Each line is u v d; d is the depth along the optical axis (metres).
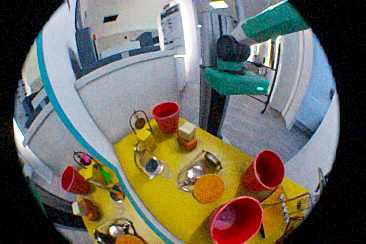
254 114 1.179
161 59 0.364
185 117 1.310
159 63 0.368
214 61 0.390
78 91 0.181
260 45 2.853
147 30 4.109
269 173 0.140
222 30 0.274
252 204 0.084
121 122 0.360
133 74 0.312
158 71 0.385
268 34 0.089
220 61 0.297
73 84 0.153
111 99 0.291
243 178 0.181
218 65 0.322
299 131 0.633
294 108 0.641
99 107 0.265
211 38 0.313
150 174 0.243
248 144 0.818
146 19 2.607
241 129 1.000
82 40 0.117
